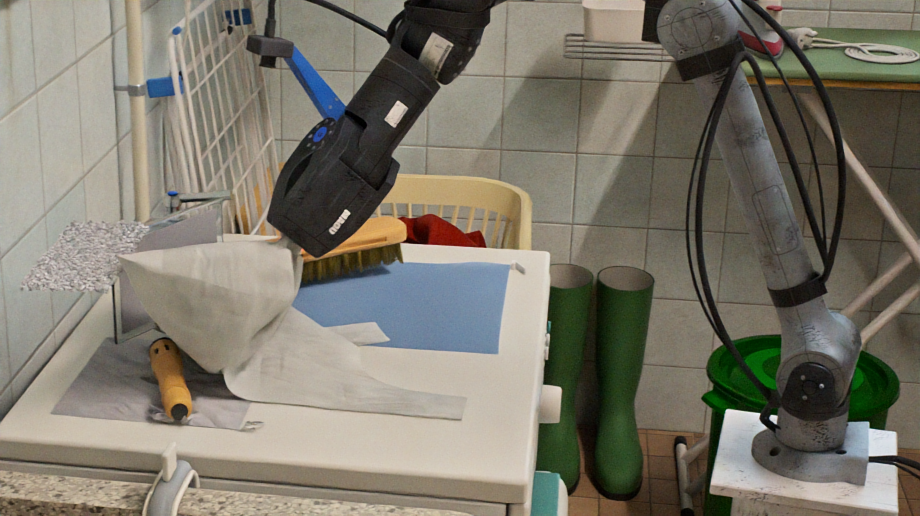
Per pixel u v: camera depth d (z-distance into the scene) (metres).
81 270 1.494
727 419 1.588
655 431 3.297
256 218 2.670
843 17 2.909
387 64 1.512
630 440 3.085
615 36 2.787
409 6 1.491
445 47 1.501
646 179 3.103
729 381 2.598
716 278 3.150
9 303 1.766
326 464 1.415
